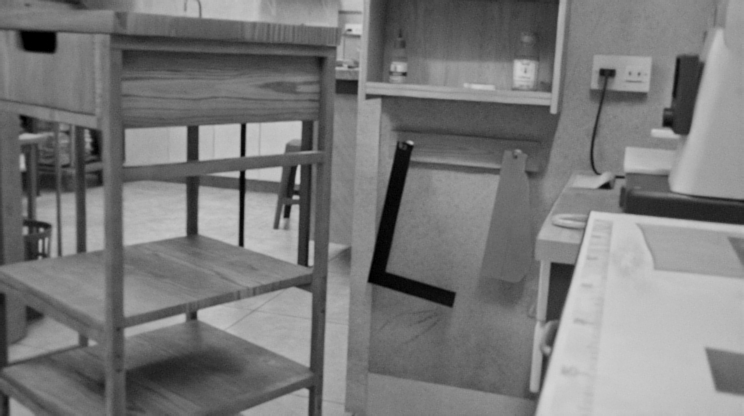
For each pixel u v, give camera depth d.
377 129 1.969
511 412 1.985
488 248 1.874
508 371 1.973
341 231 3.414
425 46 1.894
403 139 1.938
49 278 1.568
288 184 4.395
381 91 1.810
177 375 1.679
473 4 1.844
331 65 1.603
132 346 1.825
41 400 1.553
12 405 2.070
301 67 1.577
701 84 1.078
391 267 2.021
